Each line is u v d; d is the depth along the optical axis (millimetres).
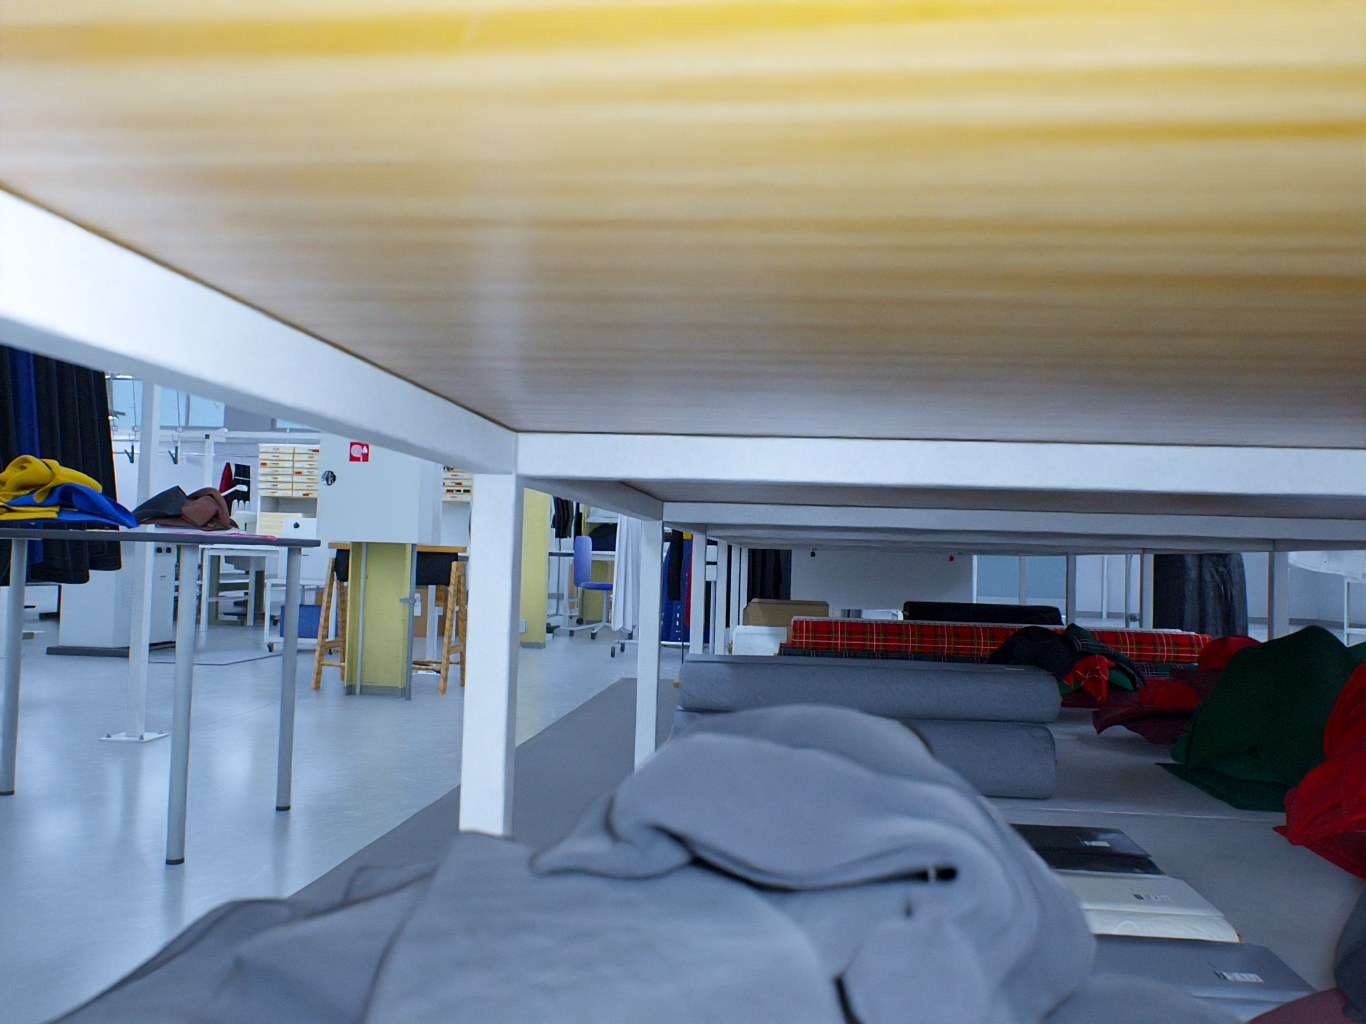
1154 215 352
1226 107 269
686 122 288
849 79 259
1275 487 965
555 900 309
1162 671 3878
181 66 264
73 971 1993
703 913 302
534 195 351
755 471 1008
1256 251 387
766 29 236
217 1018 299
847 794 308
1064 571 18334
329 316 545
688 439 1015
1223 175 314
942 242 388
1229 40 235
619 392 768
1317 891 1660
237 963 300
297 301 513
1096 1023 325
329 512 5632
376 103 282
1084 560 18263
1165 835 1984
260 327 531
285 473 10280
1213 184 322
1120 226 364
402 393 727
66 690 5681
